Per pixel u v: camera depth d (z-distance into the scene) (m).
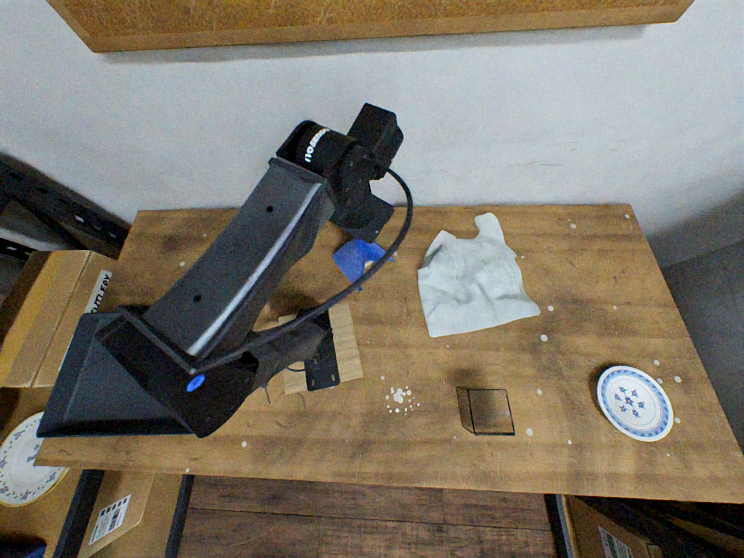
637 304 0.618
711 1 0.340
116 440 0.570
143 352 0.191
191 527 1.171
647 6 0.323
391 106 0.488
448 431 0.542
